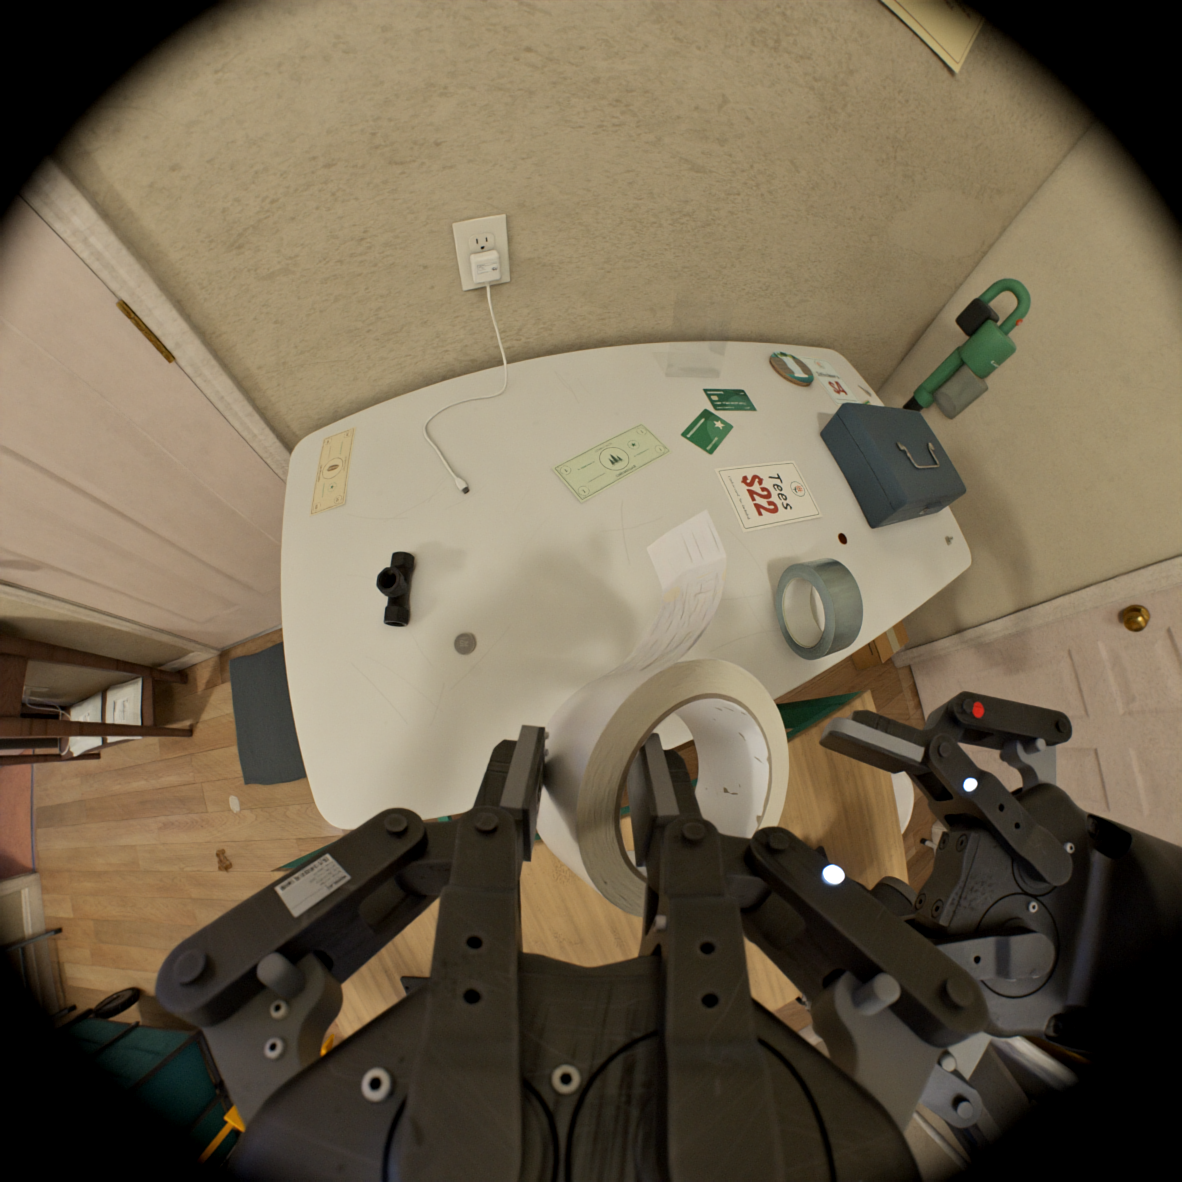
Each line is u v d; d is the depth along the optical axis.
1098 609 0.393
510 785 0.080
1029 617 0.568
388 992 0.215
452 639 0.402
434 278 0.365
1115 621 0.351
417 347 0.465
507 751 0.098
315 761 0.338
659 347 0.588
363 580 0.416
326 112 0.119
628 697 0.101
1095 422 0.298
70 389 0.162
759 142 0.234
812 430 0.552
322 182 0.178
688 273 0.467
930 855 0.903
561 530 0.452
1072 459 0.373
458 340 0.486
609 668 0.404
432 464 0.474
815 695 1.139
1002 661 0.723
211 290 0.206
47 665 0.459
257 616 0.955
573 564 0.439
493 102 0.165
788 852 0.057
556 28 0.108
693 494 0.482
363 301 0.347
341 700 0.367
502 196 0.280
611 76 0.157
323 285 0.294
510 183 0.266
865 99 0.154
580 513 0.461
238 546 0.646
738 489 0.490
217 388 0.316
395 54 0.098
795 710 0.499
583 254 0.401
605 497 0.471
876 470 0.446
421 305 0.398
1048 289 0.277
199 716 0.918
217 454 0.417
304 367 0.390
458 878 0.051
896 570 0.474
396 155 0.187
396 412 0.505
